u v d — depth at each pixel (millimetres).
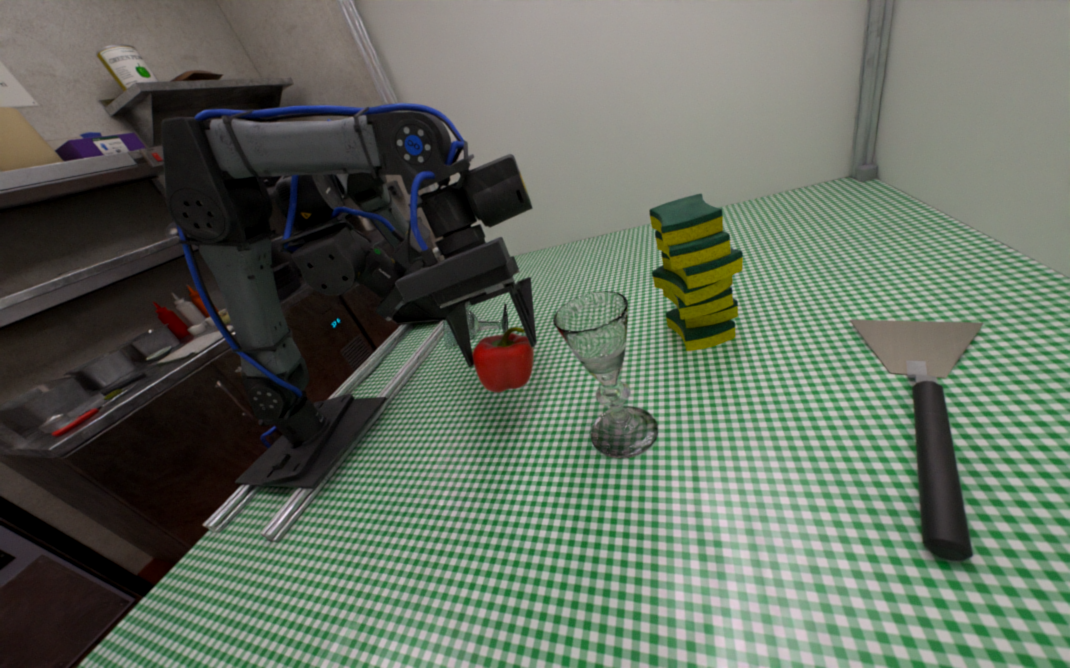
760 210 862
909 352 406
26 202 1409
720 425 415
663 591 303
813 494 325
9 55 1557
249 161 392
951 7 542
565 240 1131
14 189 1279
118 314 1767
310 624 381
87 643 1596
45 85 1638
